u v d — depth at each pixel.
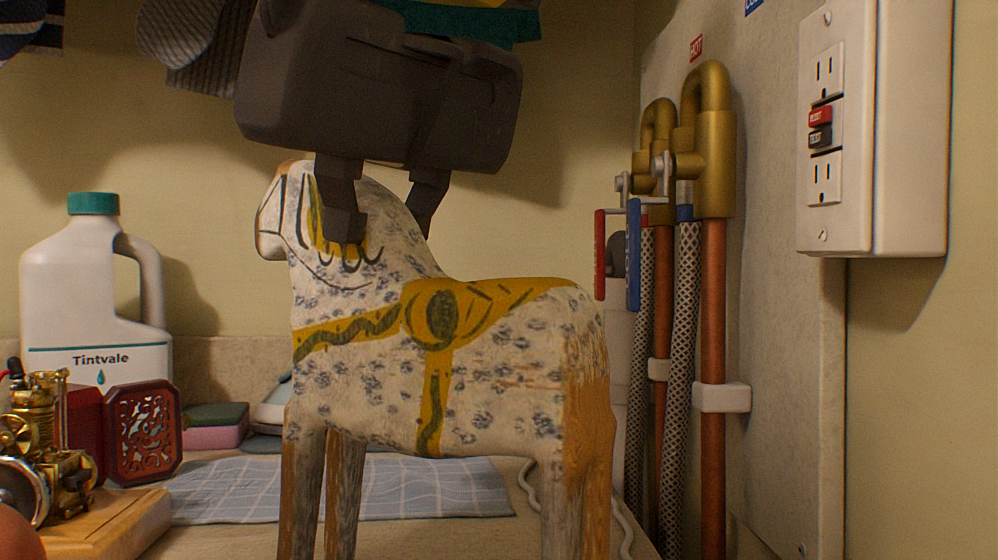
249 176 0.979
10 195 0.975
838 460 0.447
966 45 0.343
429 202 0.498
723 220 0.544
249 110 0.384
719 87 0.538
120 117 0.974
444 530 0.591
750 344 0.548
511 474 0.737
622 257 0.807
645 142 0.722
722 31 0.605
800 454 0.471
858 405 0.435
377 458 0.791
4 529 0.394
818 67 0.393
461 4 0.472
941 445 0.361
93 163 0.975
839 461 0.447
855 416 0.438
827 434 0.446
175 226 0.980
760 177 0.529
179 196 0.979
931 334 0.368
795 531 0.479
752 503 0.548
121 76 0.972
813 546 0.456
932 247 0.352
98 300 0.820
